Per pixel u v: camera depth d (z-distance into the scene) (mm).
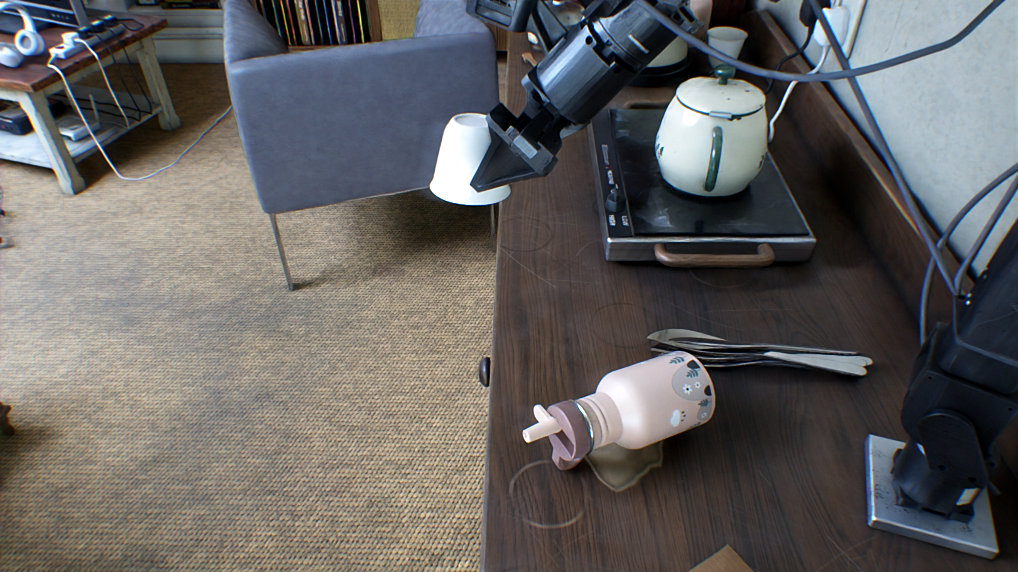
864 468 626
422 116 1949
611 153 973
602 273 841
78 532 1572
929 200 821
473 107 1980
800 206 946
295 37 3425
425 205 2570
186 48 3555
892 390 695
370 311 2128
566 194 975
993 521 585
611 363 727
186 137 2989
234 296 2188
